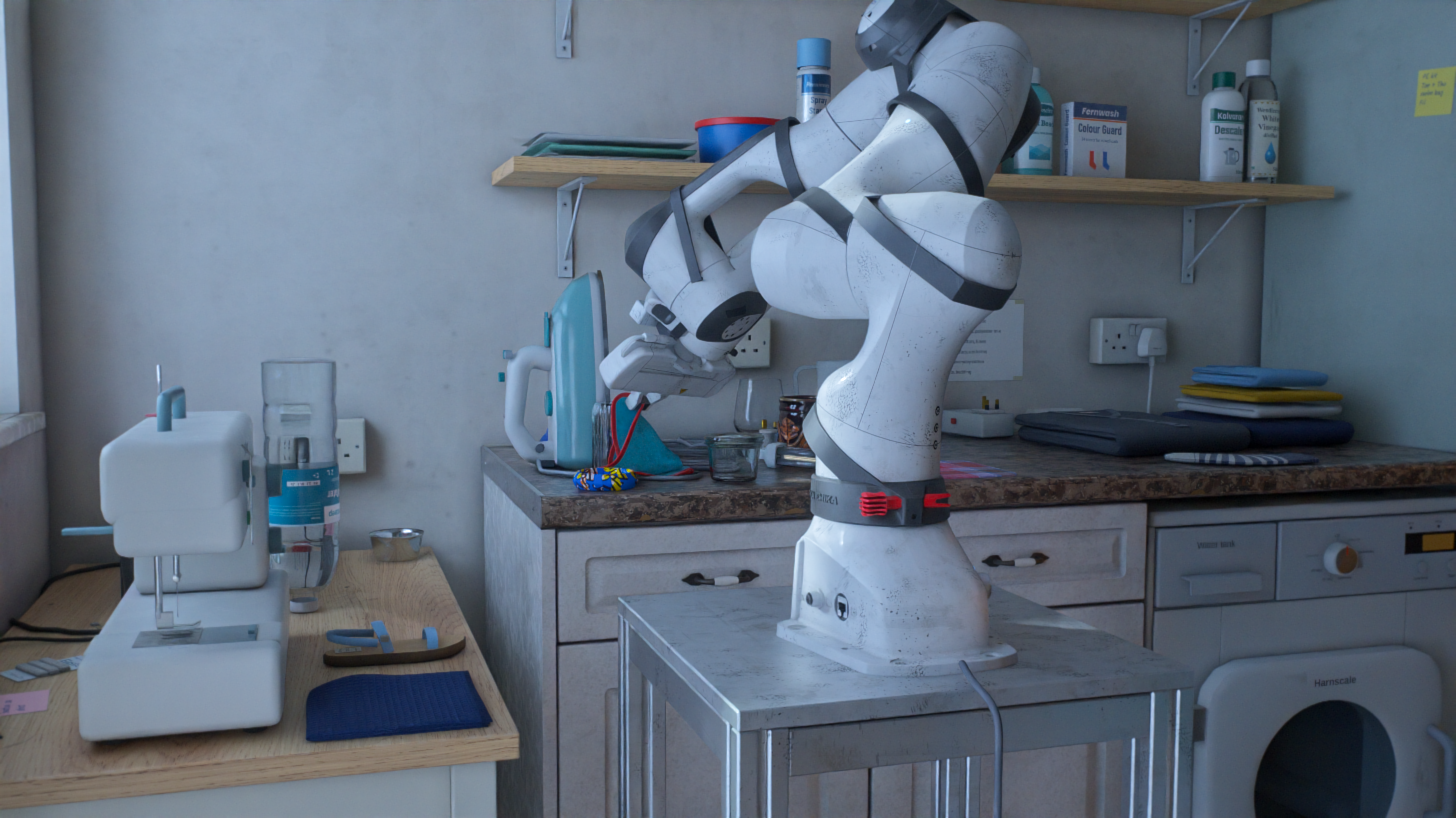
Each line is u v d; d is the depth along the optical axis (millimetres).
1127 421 2161
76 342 1979
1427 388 2206
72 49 1947
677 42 2217
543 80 2156
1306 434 2202
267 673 1193
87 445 1994
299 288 2067
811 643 1108
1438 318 2181
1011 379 2453
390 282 2108
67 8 1941
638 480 1761
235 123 2021
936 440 1144
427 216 2117
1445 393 2171
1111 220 2492
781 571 1705
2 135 1769
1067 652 1106
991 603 1287
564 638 1626
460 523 2170
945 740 997
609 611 1643
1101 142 2312
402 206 2104
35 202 1936
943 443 2245
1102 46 2458
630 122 2204
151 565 1404
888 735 983
